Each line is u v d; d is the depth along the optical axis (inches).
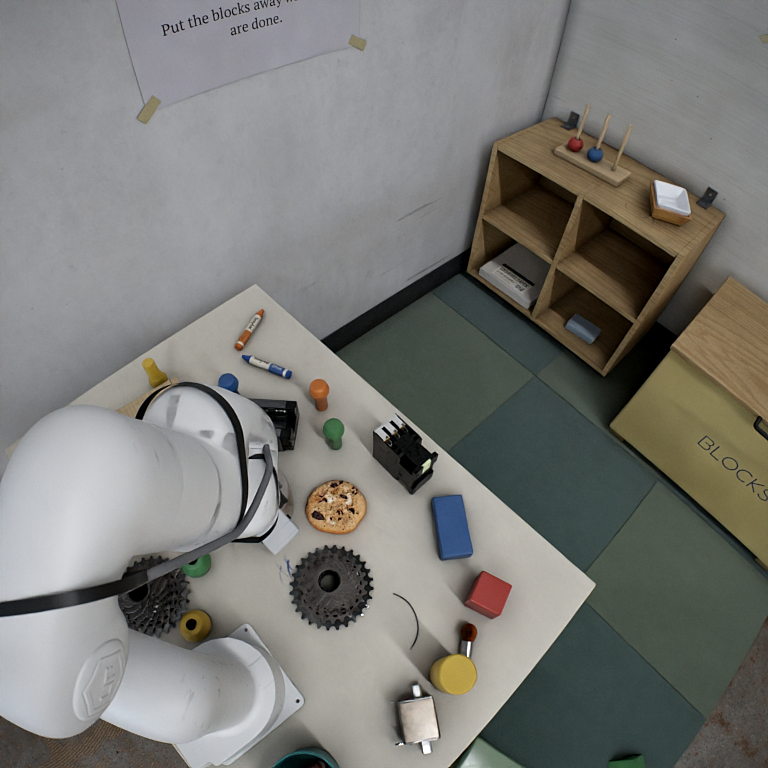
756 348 39.92
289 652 23.08
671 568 44.63
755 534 42.72
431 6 33.23
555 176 45.23
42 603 6.66
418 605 24.63
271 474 15.65
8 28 16.57
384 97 37.00
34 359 30.63
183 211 31.87
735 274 46.64
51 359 31.70
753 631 40.66
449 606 24.63
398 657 23.14
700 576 44.09
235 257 38.04
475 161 51.78
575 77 48.03
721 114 38.46
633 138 47.29
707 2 32.31
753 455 38.74
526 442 52.37
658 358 59.78
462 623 24.15
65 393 34.46
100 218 27.85
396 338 60.02
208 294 38.63
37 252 26.17
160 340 38.16
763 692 37.21
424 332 60.71
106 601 7.89
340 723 21.30
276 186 36.05
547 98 52.33
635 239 54.00
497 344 60.04
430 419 53.66
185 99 26.51
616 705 37.61
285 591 24.79
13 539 6.86
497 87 45.37
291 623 23.89
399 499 27.94
